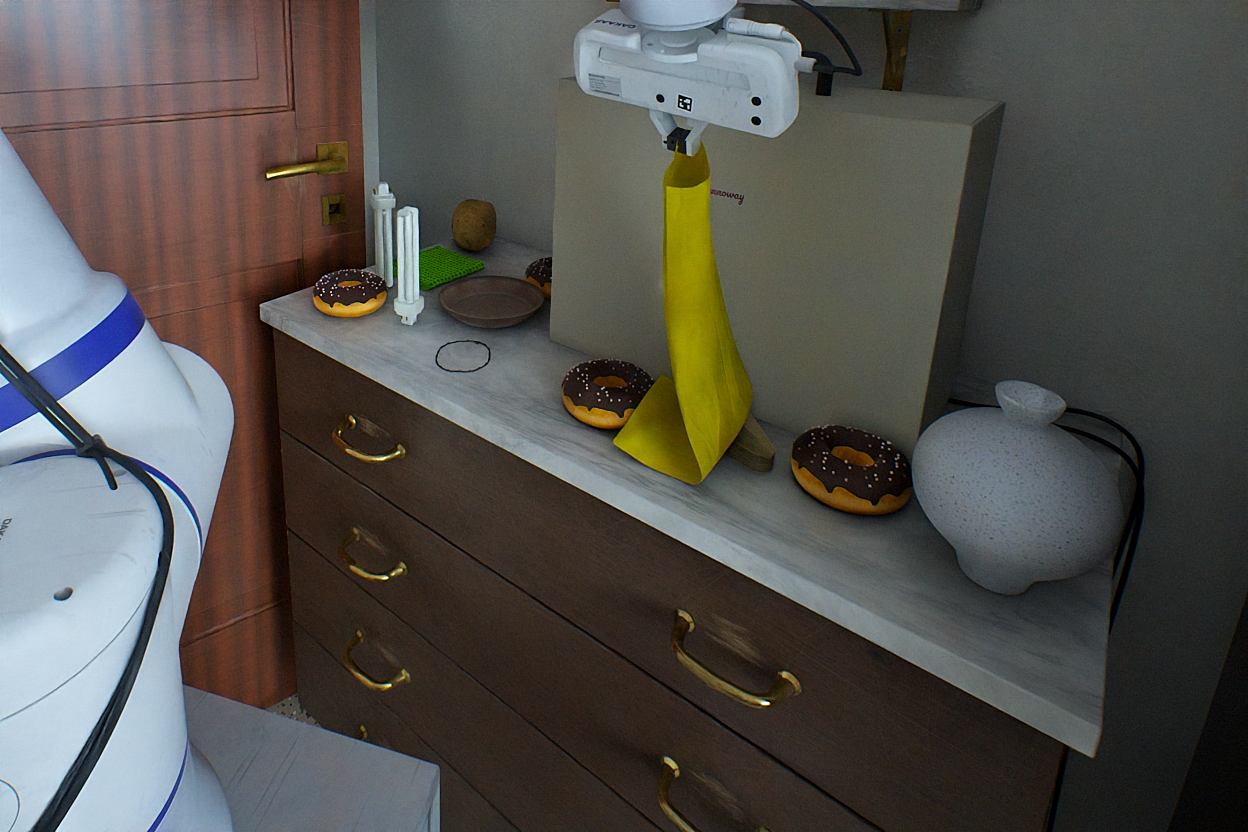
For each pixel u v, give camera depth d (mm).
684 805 718
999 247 868
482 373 885
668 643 696
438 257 1232
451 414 826
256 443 1226
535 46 1259
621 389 773
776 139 732
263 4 1090
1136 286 792
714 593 652
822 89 785
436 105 1438
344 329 990
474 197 1415
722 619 651
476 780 939
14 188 504
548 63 1247
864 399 721
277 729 585
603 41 650
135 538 398
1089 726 469
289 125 1140
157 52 1017
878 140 672
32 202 516
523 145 1314
